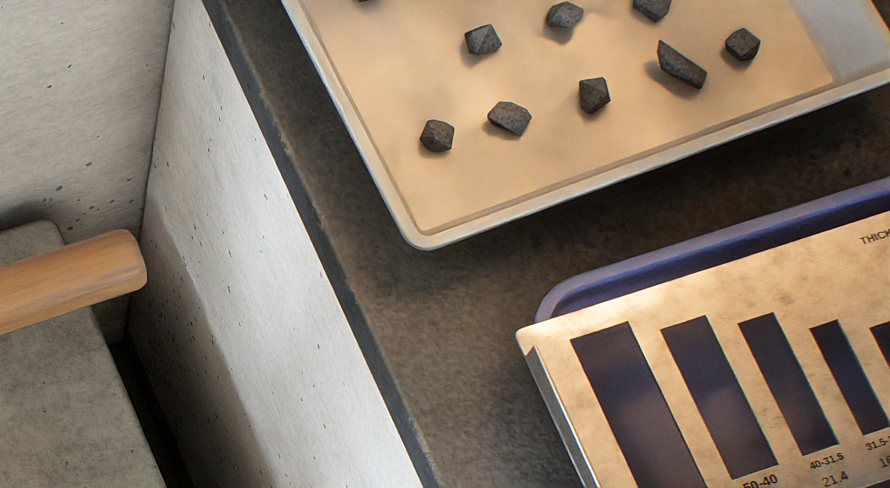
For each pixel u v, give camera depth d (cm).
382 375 110.5
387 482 123.0
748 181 114.1
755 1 117.7
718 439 108.9
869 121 115.8
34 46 132.3
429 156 113.4
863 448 103.8
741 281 106.5
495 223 108.1
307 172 112.8
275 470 152.4
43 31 130.8
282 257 128.4
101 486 148.8
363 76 114.8
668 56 114.5
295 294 128.5
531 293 111.2
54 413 150.4
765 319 111.3
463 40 115.9
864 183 114.5
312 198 112.4
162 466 196.4
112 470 149.2
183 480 193.5
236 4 116.0
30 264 89.2
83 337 152.5
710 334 110.8
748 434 109.1
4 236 154.8
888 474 103.4
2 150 146.2
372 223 112.1
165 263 165.1
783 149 114.9
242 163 129.8
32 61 134.3
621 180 109.7
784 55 116.7
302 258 123.8
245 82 116.4
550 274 111.6
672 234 112.8
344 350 121.9
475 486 107.5
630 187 113.6
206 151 138.0
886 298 106.6
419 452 108.8
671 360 104.8
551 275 111.6
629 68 115.9
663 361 104.8
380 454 122.3
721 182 114.0
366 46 115.4
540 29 116.4
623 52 116.2
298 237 123.0
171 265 163.1
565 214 112.9
